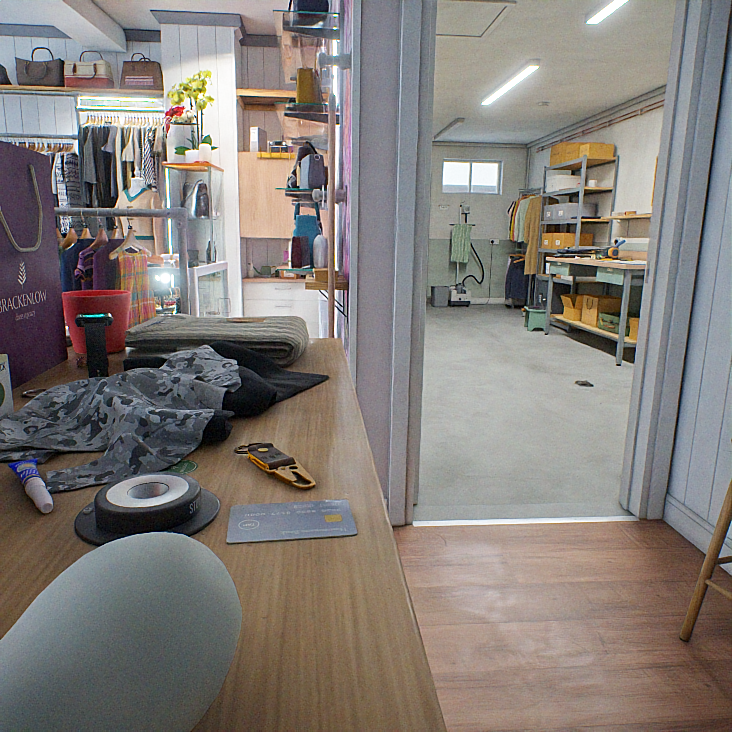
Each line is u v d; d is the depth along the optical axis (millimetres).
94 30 4573
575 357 5677
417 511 2450
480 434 3418
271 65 5242
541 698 1465
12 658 185
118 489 414
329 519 412
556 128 8177
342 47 2616
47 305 843
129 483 424
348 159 2268
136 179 4564
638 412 2402
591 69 5302
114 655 189
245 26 4928
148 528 384
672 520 2350
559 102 6610
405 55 1960
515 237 8667
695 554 2149
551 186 7683
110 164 4827
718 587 1588
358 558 365
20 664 182
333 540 386
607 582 1965
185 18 4657
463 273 9962
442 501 2546
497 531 2294
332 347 1047
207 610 214
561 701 1457
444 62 5161
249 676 266
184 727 204
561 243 7382
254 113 5315
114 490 413
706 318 2166
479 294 10061
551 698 1466
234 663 274
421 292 2311
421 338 2350
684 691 1496
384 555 369
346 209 2413
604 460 3047
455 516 2411
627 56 4909
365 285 2129
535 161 9307
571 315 6631
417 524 2333
